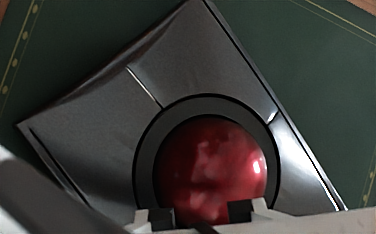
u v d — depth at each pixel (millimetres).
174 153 317
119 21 356
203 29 344
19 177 112
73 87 326
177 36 339
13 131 337
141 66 332
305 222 217
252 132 342
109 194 321
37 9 343
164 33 338
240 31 378
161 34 338
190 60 337
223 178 307
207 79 337
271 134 345
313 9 394
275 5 386
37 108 321
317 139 392
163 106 328
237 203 269
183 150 314
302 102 389
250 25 380
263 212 255
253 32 381
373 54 408
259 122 343
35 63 342
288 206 350
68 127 320
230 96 338
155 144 325
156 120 326
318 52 394
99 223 117
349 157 399
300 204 355
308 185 358
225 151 311
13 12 339
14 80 338
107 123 323
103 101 325
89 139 321
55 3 346
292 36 389
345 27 401
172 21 341
